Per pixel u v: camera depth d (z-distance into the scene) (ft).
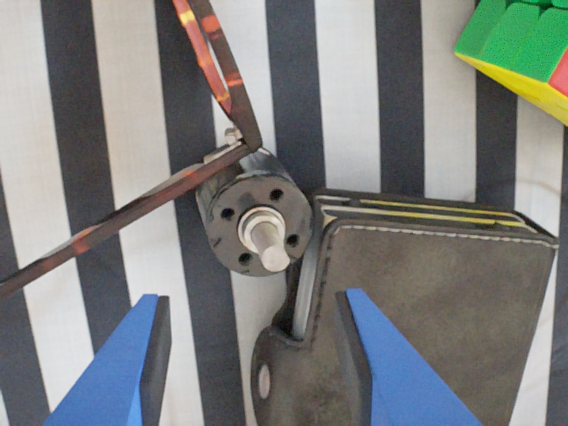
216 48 0.571
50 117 0.691
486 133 0.779
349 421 0.734
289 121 0.738
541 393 0.889
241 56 0.711
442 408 0.339
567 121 0.737
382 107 0.751
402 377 0.366
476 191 0.795
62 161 0.705
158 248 0.749
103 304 0.754
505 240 0.710
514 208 0.810
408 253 0.694
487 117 0.774
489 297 0.724
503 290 0.725
